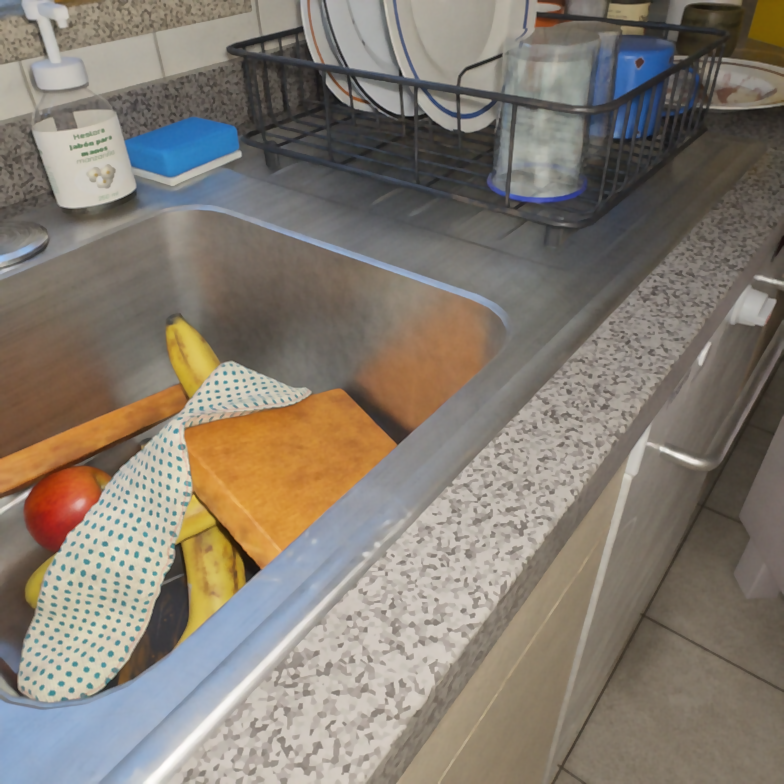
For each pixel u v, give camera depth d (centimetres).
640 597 105.6
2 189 62.8
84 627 43.1
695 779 106.7
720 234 55.4
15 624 49.9
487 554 30.6
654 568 106.4
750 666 121.2
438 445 36.0
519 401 38.6
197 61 75.9
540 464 35.0
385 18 65.7
